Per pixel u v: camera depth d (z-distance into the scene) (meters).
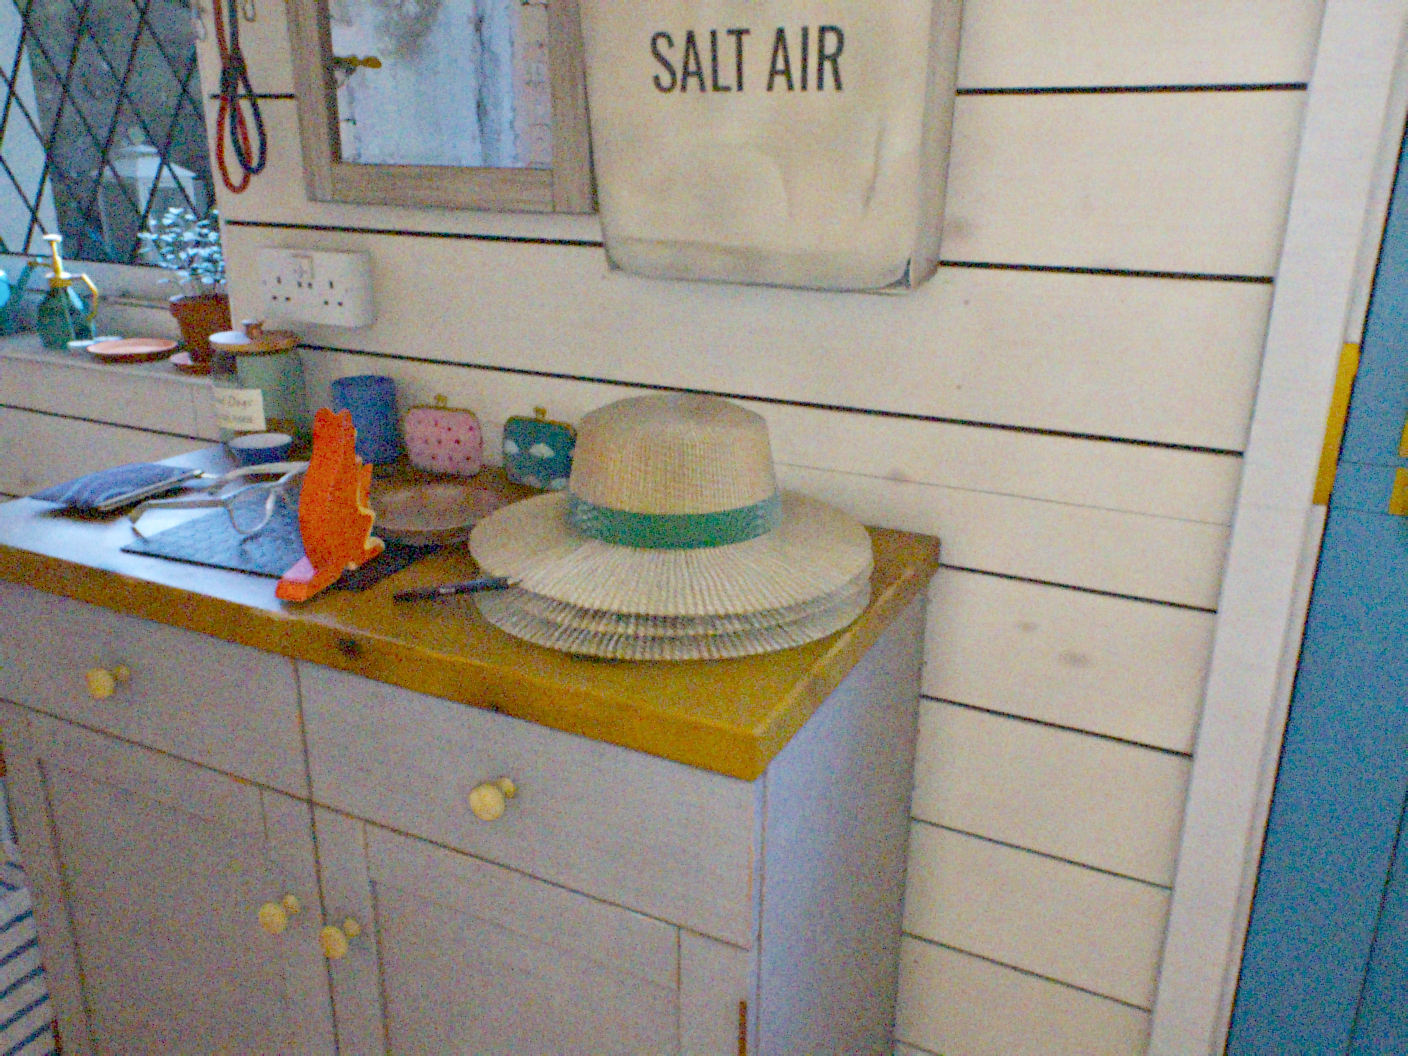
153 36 1.691
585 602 0.875
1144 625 1.094
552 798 0.903
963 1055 1.330
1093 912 1.204
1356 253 0.919
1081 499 1.087
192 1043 1.262
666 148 1.075
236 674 1.038
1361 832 1.058
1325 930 1.099
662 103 1.061
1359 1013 1.119
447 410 1.326
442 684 0.887
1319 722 1.047
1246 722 1.061
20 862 1.496
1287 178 0.939
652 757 0.845
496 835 0.944
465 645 0.896
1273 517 1.001
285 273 1.411
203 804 1.117
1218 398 1.009
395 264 1.379
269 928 1.072
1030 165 1.024
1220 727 1.073
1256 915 1.125
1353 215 0.912
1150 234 0.996
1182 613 1.075
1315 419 0.964
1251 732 1.061
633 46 1.051
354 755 0.996
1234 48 0.930
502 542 0.983
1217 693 1.065
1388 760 1.030
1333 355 0.945
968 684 1.194
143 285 1.825
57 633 1.146
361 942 1.066
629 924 0.904
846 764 1.006
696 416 0.960
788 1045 0.976
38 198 1.906
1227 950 1.134
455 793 0.952
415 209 1.343
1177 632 1.082
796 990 0.973
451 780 0.950
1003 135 1.027
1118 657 1.114
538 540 0.972
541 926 0.950
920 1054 1.358
